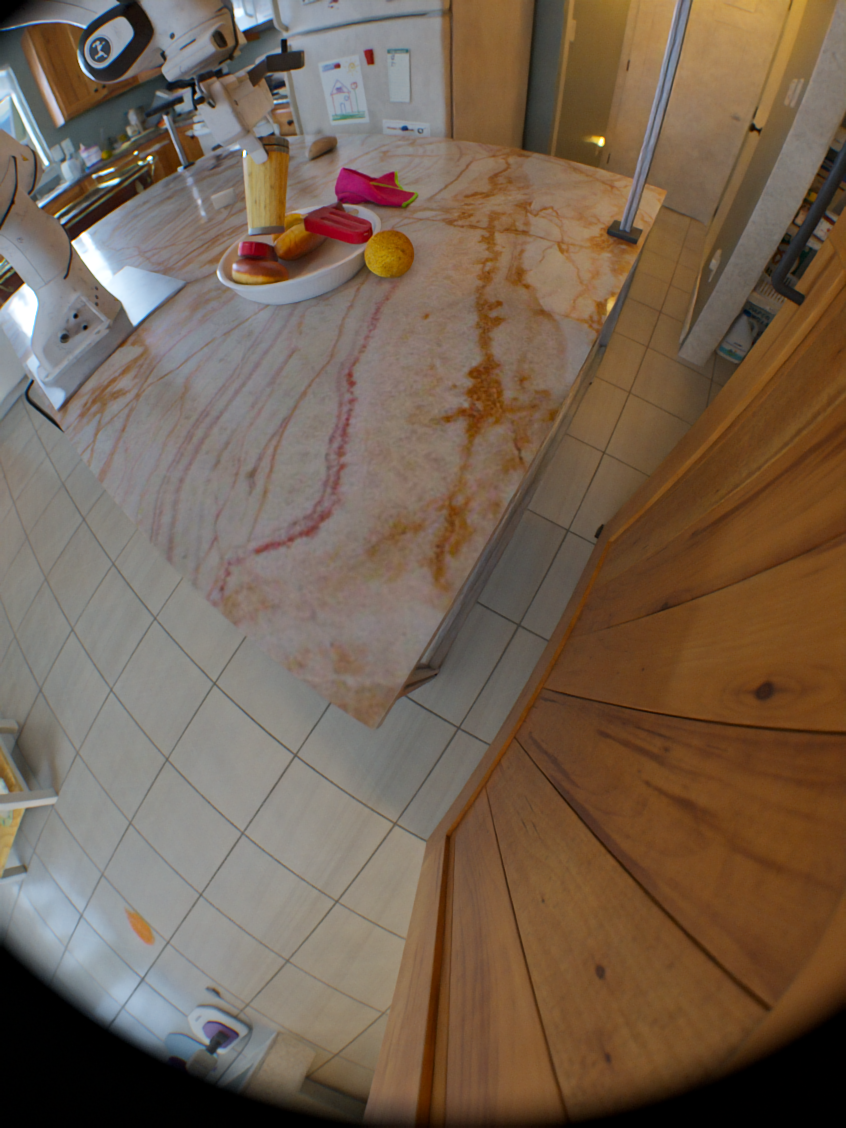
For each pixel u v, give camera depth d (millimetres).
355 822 777
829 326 270
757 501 323
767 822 115
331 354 439
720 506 411
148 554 1113
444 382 416
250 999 406
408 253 484
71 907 416
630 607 558
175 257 607
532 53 1052
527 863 306
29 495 1211
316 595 310
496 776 670
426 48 741
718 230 1636
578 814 308
